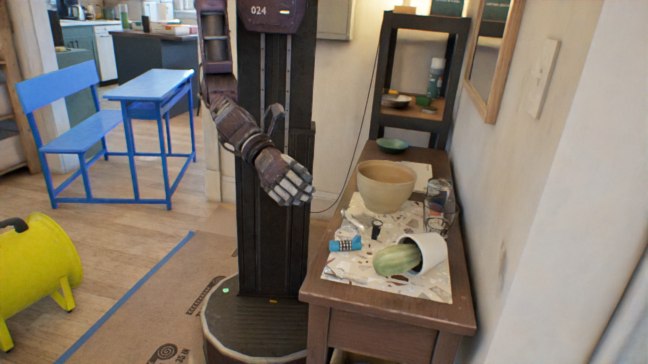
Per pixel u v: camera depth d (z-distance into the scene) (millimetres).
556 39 562
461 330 691
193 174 3103
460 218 1130
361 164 1067
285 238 1420
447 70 2029
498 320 628
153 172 3083
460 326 688
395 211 1039
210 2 912
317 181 2504
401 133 2260
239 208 1359
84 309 1707
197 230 2365
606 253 541
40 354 1474
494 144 853
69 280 1659
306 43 1142
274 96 1201
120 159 3274
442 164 1421
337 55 2162
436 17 1456
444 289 768
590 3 461
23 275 1452
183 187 2880
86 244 2148
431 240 779
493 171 824
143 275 1949
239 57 1150
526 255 569
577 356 619
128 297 1798
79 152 2329
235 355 1258
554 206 531
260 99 1206
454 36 1957
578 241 543
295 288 1521
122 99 2227
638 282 529
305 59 1162
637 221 513
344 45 2132
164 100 2661
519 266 578
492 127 899
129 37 4103
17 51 2610
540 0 668
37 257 1505
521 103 694
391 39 2028
